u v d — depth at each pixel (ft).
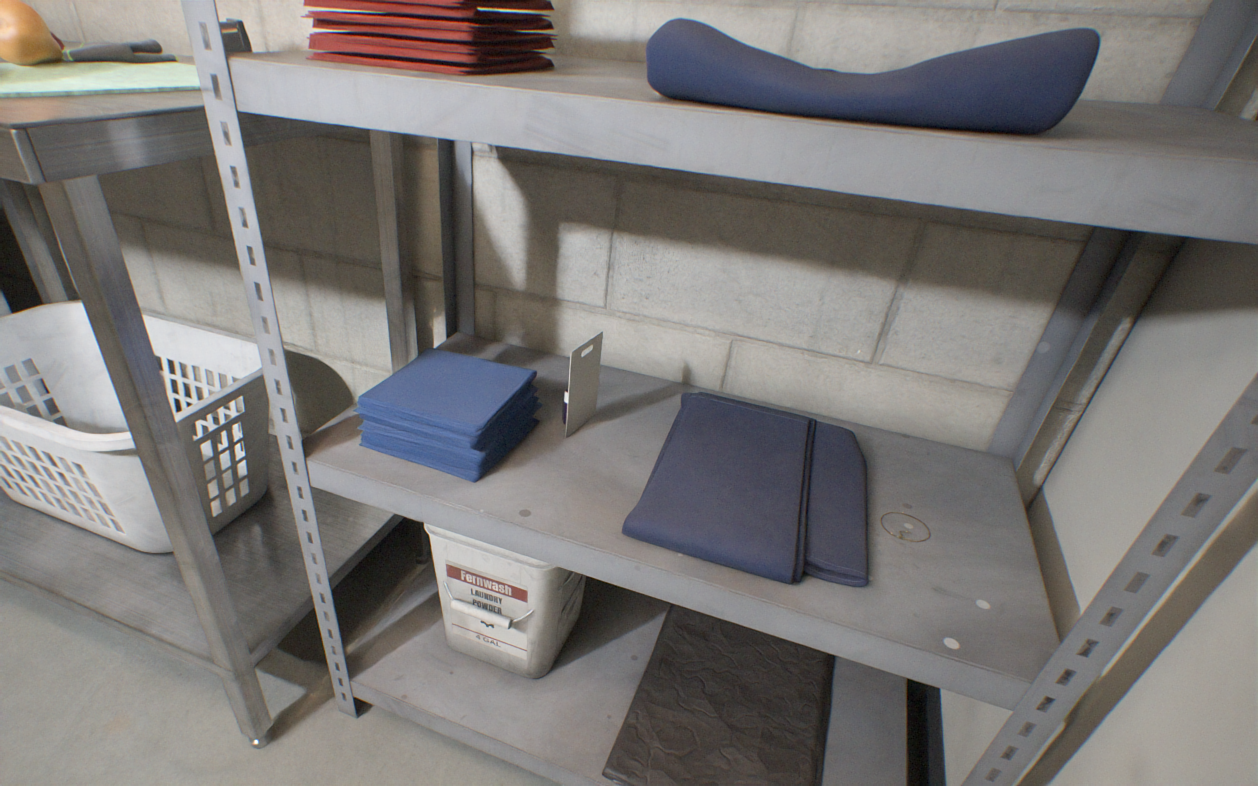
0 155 1.849
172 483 2.595
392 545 5.000
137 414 2.414
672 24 1.575
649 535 2.429
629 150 1.690
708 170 1.644
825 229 2.940
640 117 1.641
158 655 4.060
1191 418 2.140
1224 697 1.680
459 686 3.608
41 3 3.897
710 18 2.705
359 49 2.011
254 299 2.430
